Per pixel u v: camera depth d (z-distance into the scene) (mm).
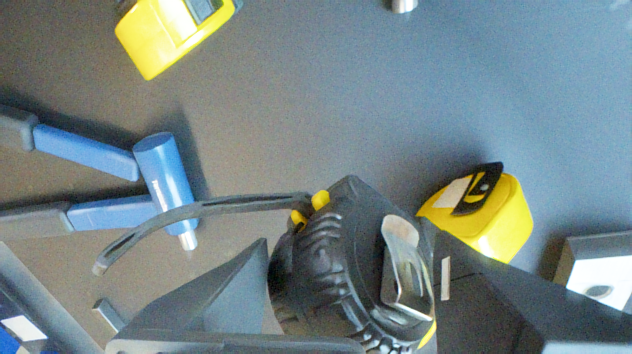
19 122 237
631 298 194
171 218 112
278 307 143
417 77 157
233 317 115
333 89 175
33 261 406
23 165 294
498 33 134
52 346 2371
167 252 321
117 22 184
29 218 314
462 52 143
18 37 207
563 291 70
